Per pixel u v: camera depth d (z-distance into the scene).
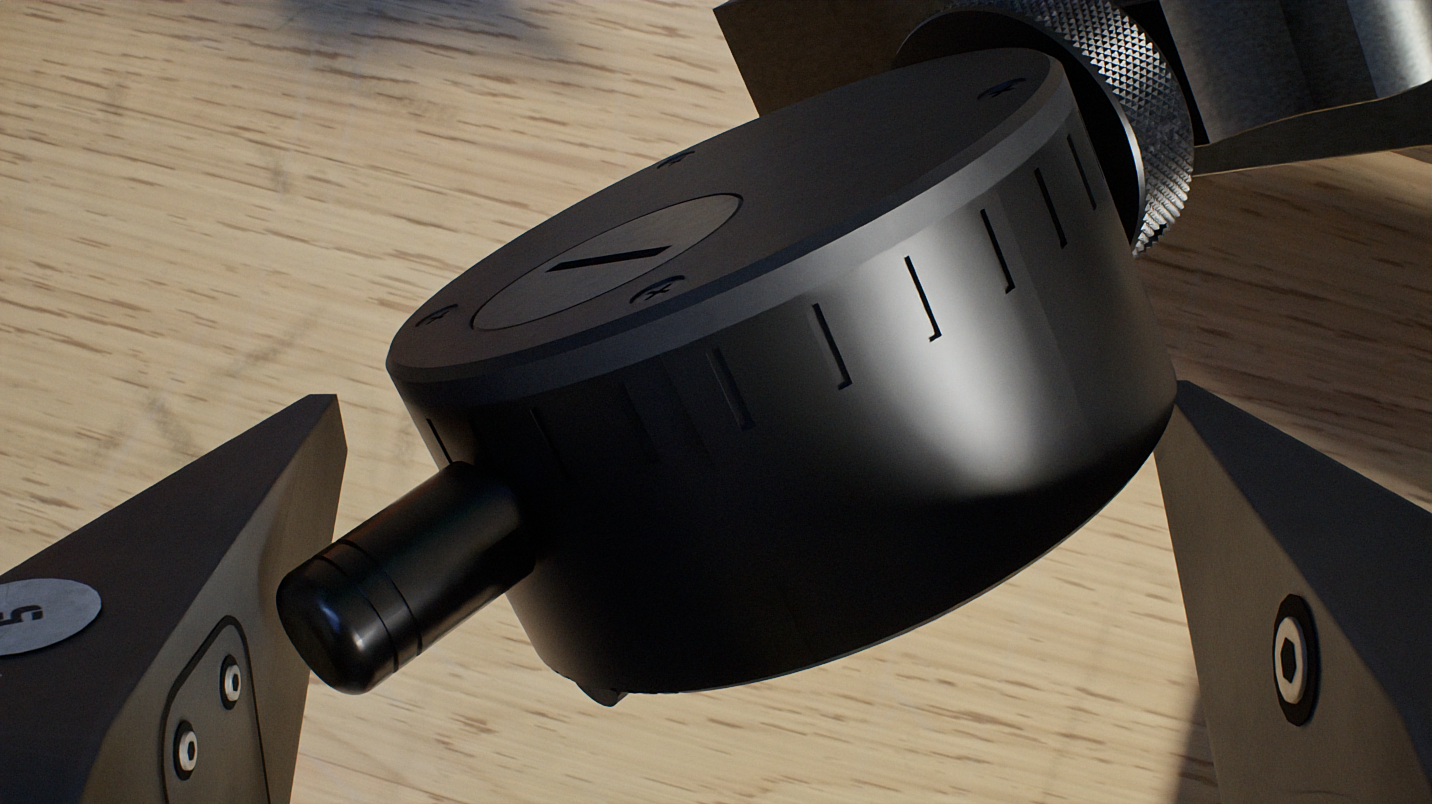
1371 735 0.084
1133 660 0.318
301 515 0.121
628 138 0.322
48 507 0.331
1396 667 0.085
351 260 0.326
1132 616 0.318
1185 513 0.123
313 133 0.326
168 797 0.090
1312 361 0.315
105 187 0.329
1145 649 0.318
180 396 0.329
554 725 0.326
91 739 0.081
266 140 0.327
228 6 0.327
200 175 0.328
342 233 0.326
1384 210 0.313
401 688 0.327
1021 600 0.319
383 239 0.326
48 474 0.331
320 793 0.329
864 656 0.322
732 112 0.321
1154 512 0.317
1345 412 0.315
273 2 0.326
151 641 0.091
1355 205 0.314
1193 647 0.121
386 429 0.326
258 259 0.327
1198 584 0.120
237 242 0.328
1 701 0.084
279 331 0.327
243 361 0.328
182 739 0.092
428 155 0.325
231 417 0.328
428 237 0.325
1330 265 0.314
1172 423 0.127
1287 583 0.099
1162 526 0.317
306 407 0.129
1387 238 0.314
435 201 0.325
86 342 0.330
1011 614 0.320
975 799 0.321
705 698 0.324
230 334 0.328
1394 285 0.314
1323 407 0.315
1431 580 0.095
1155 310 0.317
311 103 0.326
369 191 0.326
